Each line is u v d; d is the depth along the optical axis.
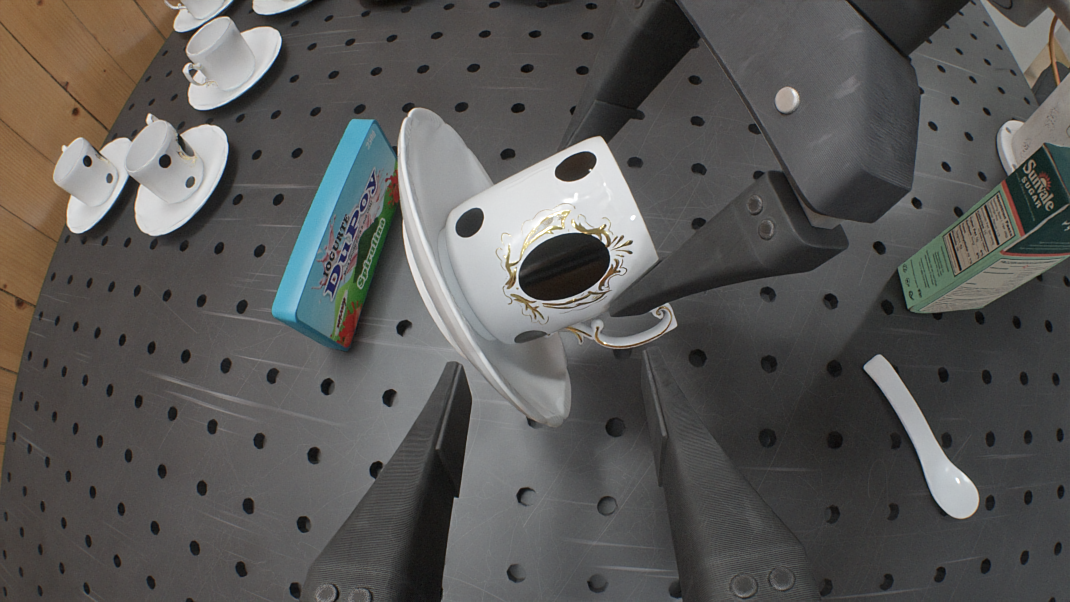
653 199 0.361
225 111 0.436
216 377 0.331
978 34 0.435
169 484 0.301
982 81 0.403
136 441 0.314
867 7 0.074
